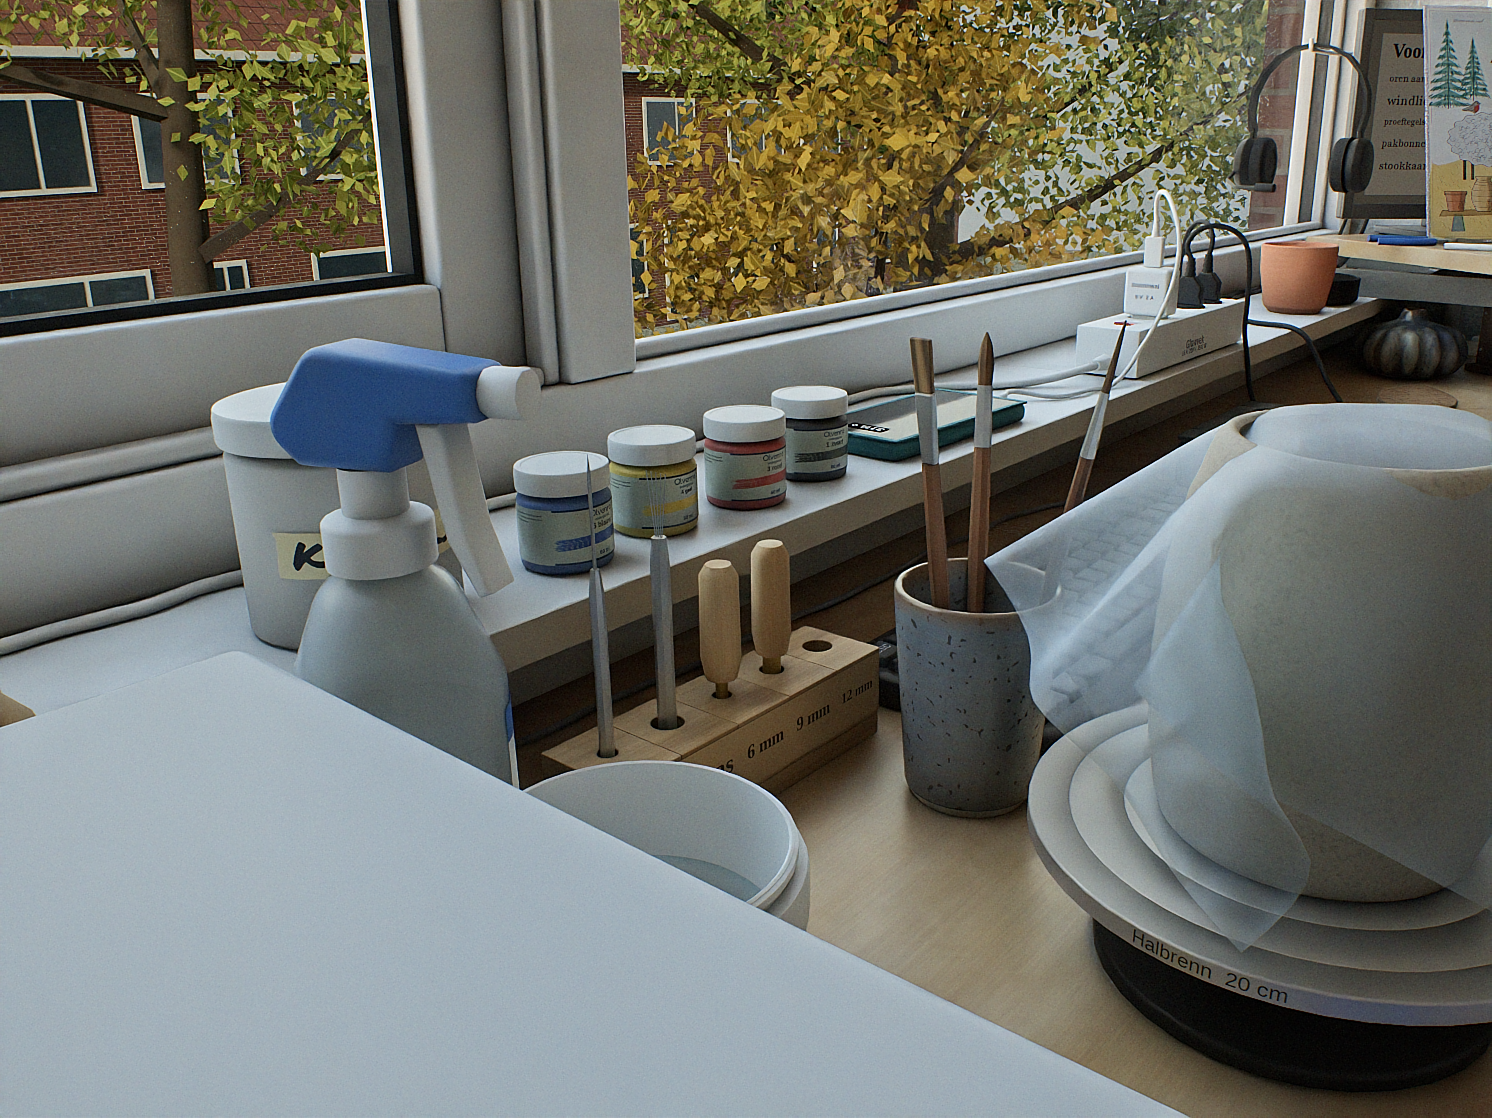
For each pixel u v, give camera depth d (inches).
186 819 10.06
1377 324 59.37
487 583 15.04
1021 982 17.10
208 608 20.96
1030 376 40.08
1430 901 14.77
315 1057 7.37
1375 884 14.52
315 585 18.58
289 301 24.06
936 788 21.24
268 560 18.62
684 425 31.42
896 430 30.51
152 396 21.94
